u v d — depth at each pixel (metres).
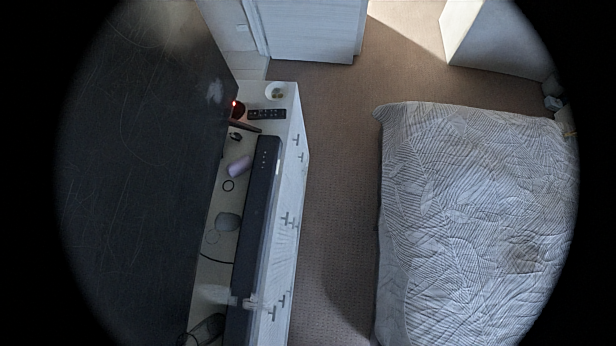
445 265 1.088
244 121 0.978
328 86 2.162
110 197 0.401
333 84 2.167
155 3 0.437
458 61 2.144
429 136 1.302
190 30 0.584
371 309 1.578
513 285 1.015
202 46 0.654
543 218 1.110
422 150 1.297
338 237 1.741
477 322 1.000
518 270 1.020
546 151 1.250
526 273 0.996
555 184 1.177
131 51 0.406
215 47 0.728
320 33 1.918
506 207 1.156
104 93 0.363
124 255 0.439
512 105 2.039
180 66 0.570
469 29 1.778
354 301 1.600
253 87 1.031
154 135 0.510
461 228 1.145
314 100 2.120
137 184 0.471
